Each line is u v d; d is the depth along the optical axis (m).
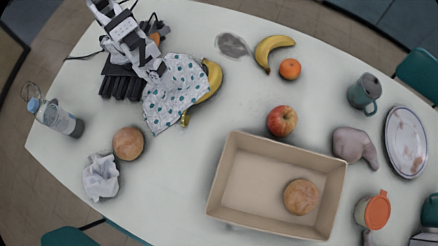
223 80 0.597
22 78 1.550
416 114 0.536
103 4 0.352
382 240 0.448
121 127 0.566
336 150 0.510
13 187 1.221
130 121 0.570
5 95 1.491
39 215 1.164
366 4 1.326
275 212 0.491
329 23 1.585
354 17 1.592
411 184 0.489
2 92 1.432
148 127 0.564
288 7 1.633
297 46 0.628
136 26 0.357
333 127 0.552
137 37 0.362
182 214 0.499
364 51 1.503
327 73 0.600
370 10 1.355
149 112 0.559
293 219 0.484
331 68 0.605
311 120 0.559
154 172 0.530
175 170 0.531
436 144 0.519
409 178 0.476
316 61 0.612
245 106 0.574
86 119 0.576
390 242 0.442
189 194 0.513
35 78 1.530
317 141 0.542
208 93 0.551
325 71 0.602
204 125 0.562
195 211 0.501
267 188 0.509
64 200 1.210
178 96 0.547
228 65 0.611
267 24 0.655
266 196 0.504
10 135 1.367
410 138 0.526
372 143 0.491
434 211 0.388
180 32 0.653
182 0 0.701
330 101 0.574
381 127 0.547
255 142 0.503
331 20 1.597
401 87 0.586
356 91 0.518
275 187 0.509
